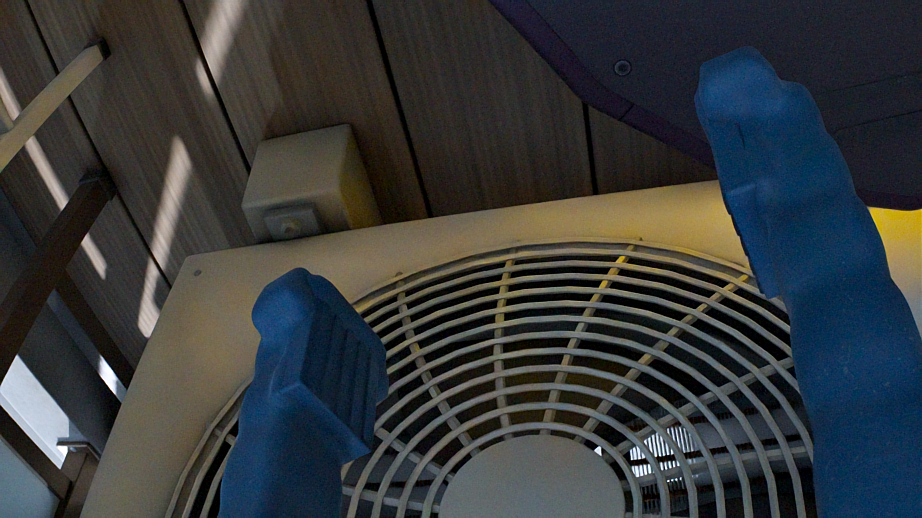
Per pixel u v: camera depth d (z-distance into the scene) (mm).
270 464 126
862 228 85
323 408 142
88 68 522
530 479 335
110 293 757
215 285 540
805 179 100
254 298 517
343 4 530
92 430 808
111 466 415
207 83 578
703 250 456
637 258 456
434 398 391
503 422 370
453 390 392
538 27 277
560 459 341
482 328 427
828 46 269
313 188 556
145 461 414
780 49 273
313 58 562
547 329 604
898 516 55
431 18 537
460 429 370
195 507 384
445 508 334
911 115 285
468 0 525
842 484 62
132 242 704
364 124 604
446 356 414
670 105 296
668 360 377
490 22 537
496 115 594
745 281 422
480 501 332
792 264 89
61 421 774
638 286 475
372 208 638
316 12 534
